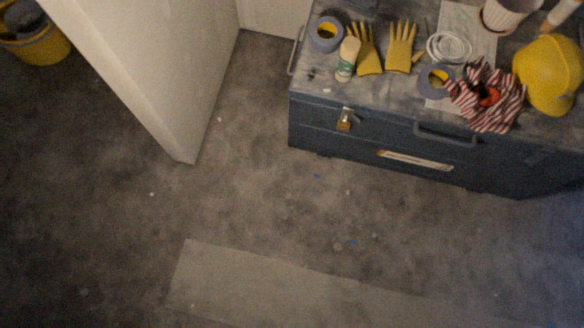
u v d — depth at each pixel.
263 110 2.277
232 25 2.264
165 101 1.599
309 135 1.902
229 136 2.228
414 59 1.536
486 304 1.976
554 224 2.099
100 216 2.086
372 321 1.946
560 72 1.393
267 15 2.269
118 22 1.144
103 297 1.967
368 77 1.536
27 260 2.016
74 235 2.056
